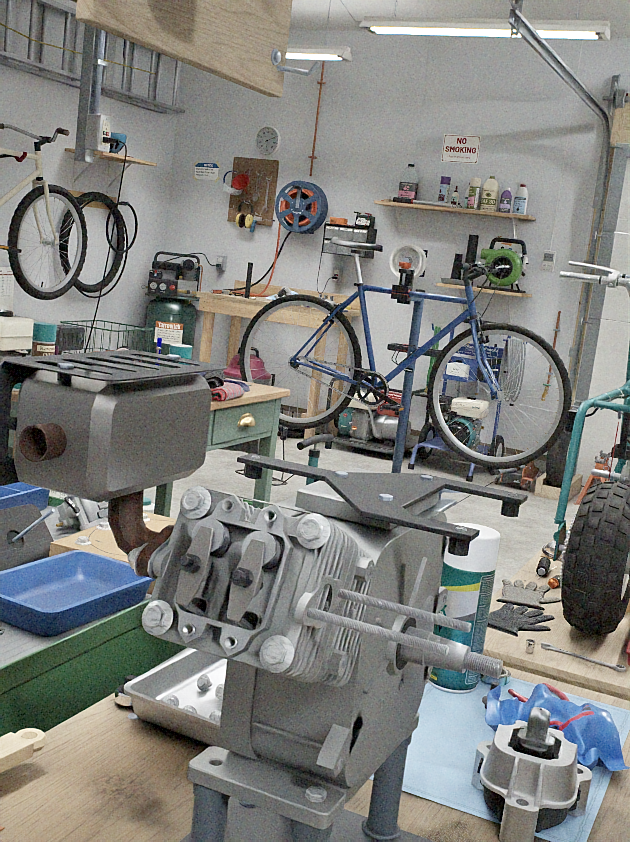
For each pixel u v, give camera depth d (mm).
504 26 4771
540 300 6532
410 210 6837
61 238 6505
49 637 1080
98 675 1123
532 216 6501
